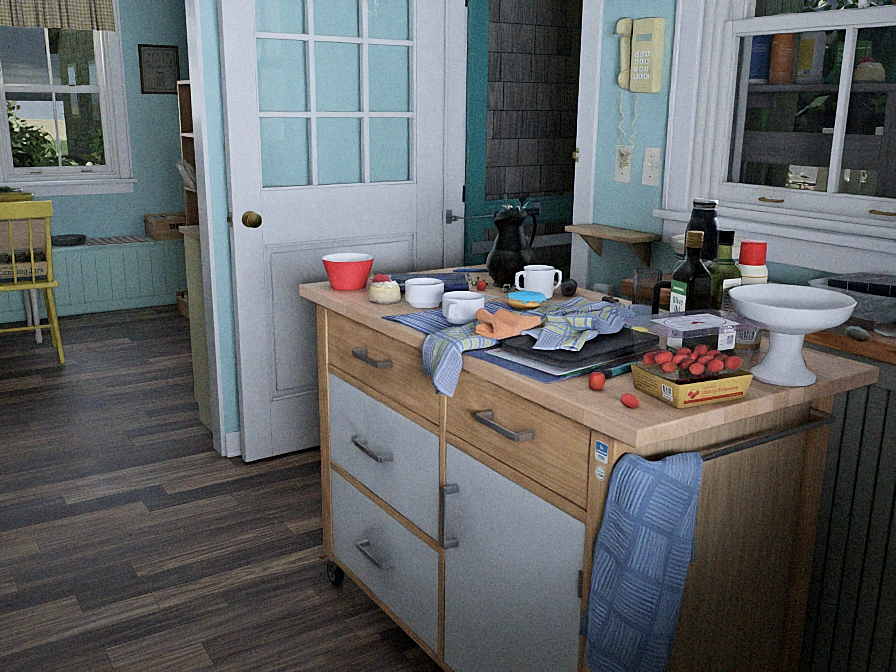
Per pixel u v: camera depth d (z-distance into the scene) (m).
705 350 1.519
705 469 1.589
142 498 3.121
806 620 1.998
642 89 2.577
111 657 2.229
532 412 1.598
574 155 2.880
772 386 1.542
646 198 2.677
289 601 2.487
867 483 1.823
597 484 1.464
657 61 2.532
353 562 2.374
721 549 1.671
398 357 2.004
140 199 6.194
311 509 3.050
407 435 2.017
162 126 6.165
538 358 1.630
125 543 2.803
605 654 1.462
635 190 2.712
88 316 5.735
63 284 5.696
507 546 1.726
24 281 4.590
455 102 3.663
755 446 1.657
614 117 2.746
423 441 1.957
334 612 2.435
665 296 2.200
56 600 2.480
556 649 1.632
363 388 2.175
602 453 1.442
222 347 3.395
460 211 3.798
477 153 3.737
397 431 2.056
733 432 1.610
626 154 2.716
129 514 2.999
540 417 1.579
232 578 2.603
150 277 5.992
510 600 1.742
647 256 2.687
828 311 1.458
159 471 3.349
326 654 2.250
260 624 2.376
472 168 3.739
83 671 2.173
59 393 4.227
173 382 4.409
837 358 1.718
